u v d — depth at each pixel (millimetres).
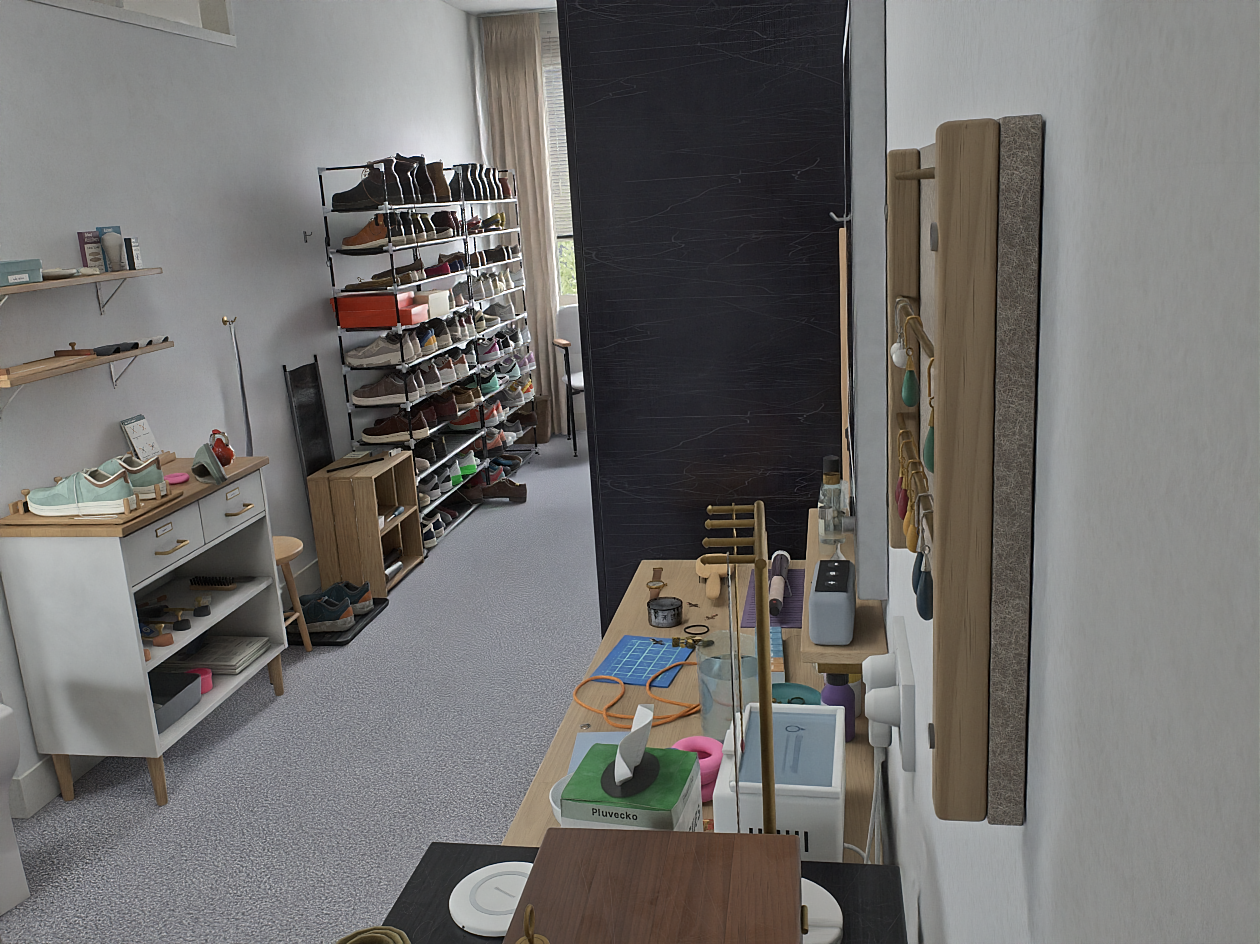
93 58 3200
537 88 6655
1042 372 341
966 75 515
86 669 2812
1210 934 195
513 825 1347
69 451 3072
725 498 2465
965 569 366
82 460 3124
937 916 746
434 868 979
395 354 4654
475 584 4440
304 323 4455
